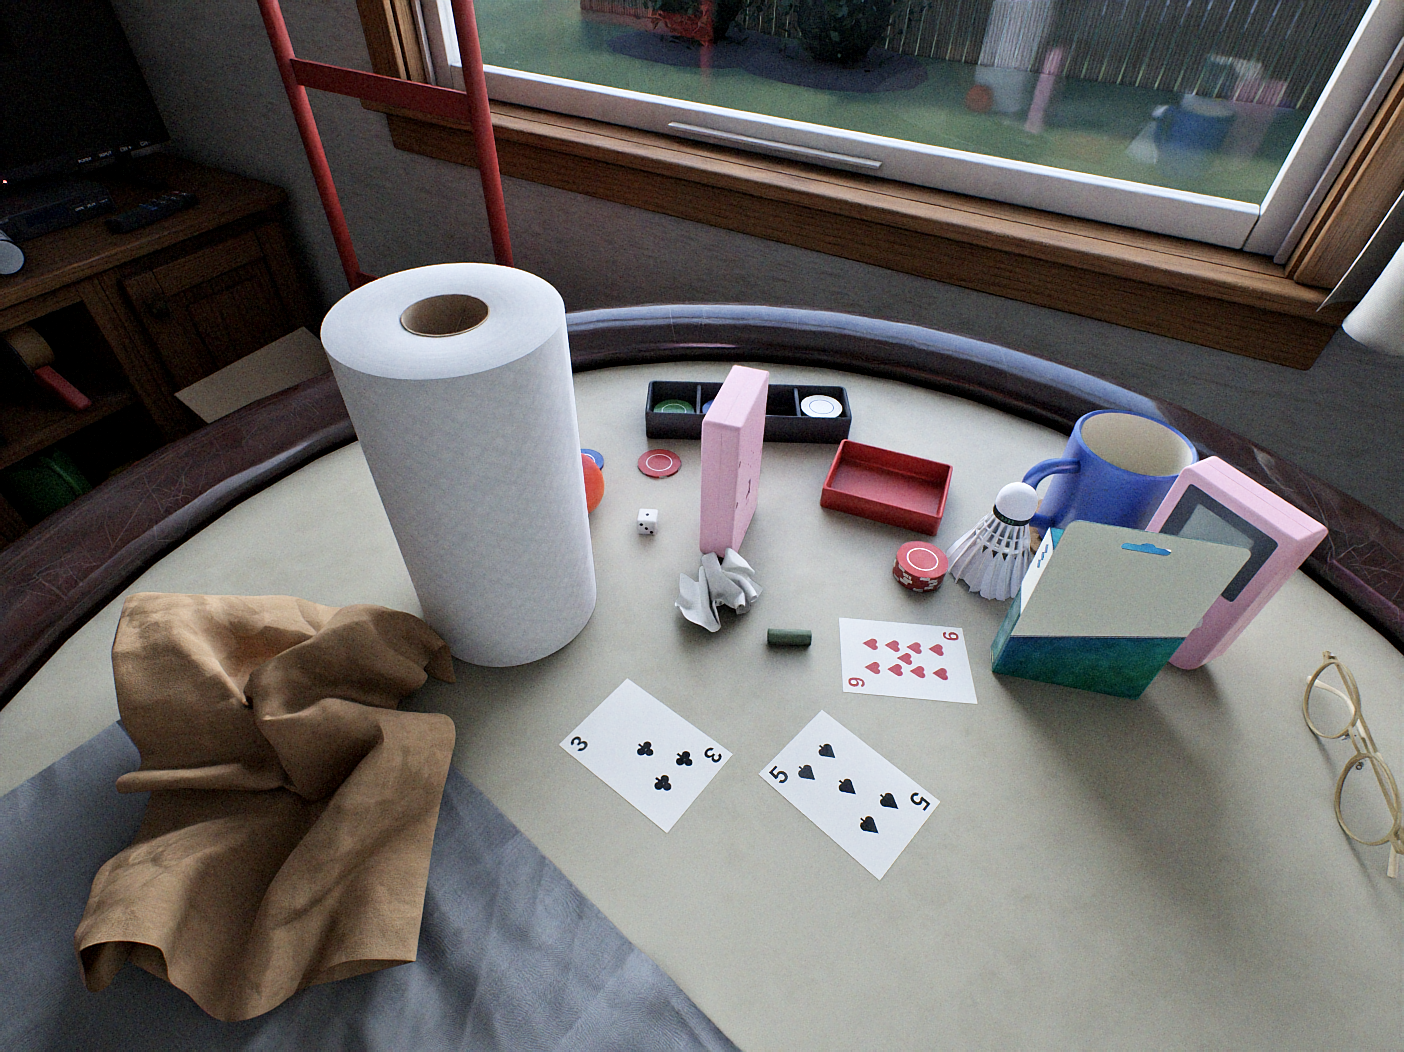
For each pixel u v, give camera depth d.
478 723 0.473
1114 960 0.381
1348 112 0.723
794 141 1.005
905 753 0.464
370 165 1.371
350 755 0.407
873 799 0.441
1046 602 0.453
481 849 0.415
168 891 0.347
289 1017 0.356
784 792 0.443
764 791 0.444
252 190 1.489
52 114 1.347
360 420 0.378
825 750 0.464
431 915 0.390
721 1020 0.359
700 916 0.393
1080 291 0.886
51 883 0.398
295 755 0.403
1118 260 0.821
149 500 0.570
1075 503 0.550
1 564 0.515
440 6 1.155
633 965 0.373
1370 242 0.677
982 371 0.736
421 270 0.424
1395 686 0.507
